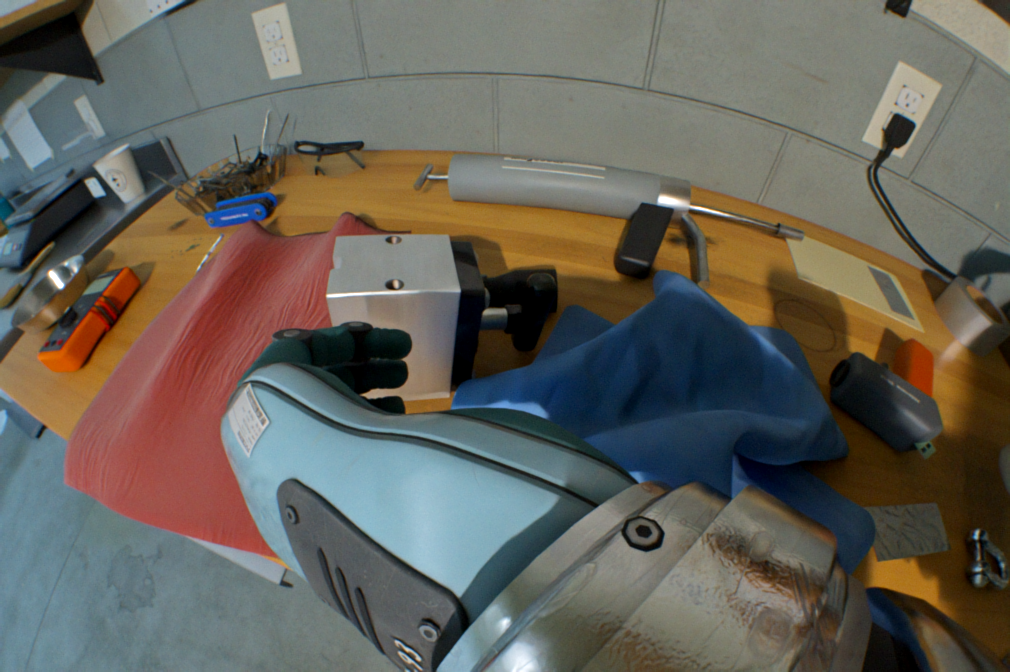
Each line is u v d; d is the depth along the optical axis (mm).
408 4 328
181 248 387
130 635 812
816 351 298
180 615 879
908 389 228
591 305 314
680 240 379
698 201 439
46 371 274
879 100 277
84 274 336
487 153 499
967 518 208
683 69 344
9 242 432
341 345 114
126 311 322
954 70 197
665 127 414
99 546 951
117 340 296
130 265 378
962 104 222
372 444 52
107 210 523
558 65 378
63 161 543
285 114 479
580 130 449
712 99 364
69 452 222
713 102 367
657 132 423
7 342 326
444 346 216
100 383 264
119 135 497
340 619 936
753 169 422
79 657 725
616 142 451
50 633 735
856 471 234
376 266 183
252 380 65
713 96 360
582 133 452
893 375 235
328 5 326
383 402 137
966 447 245
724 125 387
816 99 314
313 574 59
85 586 862
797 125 350
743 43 293
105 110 436
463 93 431
